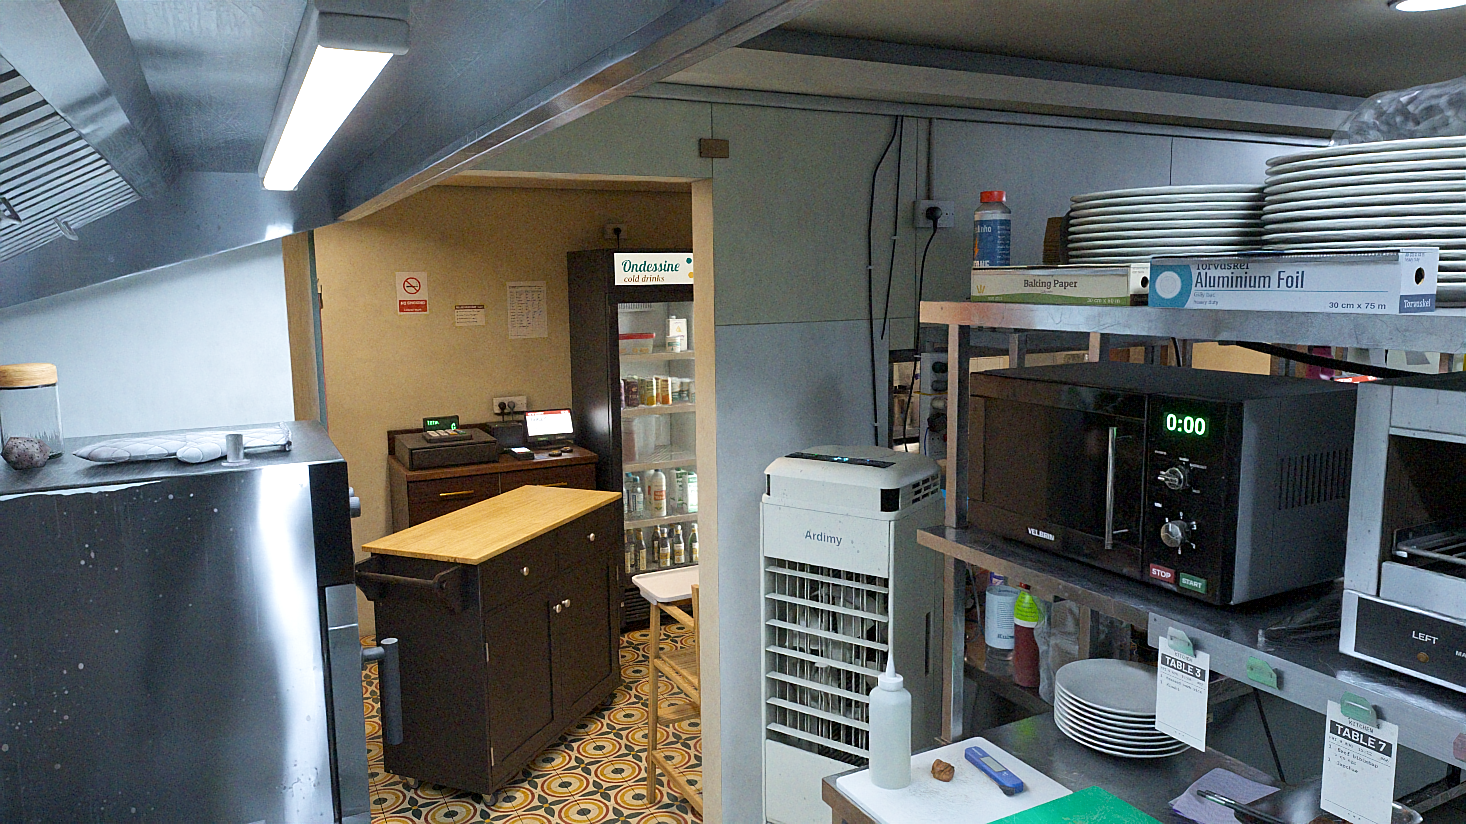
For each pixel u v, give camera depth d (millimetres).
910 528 2252
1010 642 2372
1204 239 1488
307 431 1810
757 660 2656
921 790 1748
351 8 688
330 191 1958
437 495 4441
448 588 3038
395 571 3264
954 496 1873
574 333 5094
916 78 2505
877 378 2734
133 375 1915
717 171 2440
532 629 3454
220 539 1457
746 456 2569
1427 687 1143
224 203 1875
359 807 1598
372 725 3925
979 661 2476
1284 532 1428
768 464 2602
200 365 1966
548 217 5100
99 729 1412
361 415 4784
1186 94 2963
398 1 702
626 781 3464
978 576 2991
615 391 4684
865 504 2210
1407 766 2934
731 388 2526
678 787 3072
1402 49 2773
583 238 5199
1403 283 1090
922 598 2338
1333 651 1254
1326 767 1187
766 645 2429
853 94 2528
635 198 5307
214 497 1448
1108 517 1487
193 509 1437
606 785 3436
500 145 891
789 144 2524
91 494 1376
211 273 1957
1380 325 1097
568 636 3689
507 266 5030
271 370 2026
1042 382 1647
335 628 1550
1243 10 2327
